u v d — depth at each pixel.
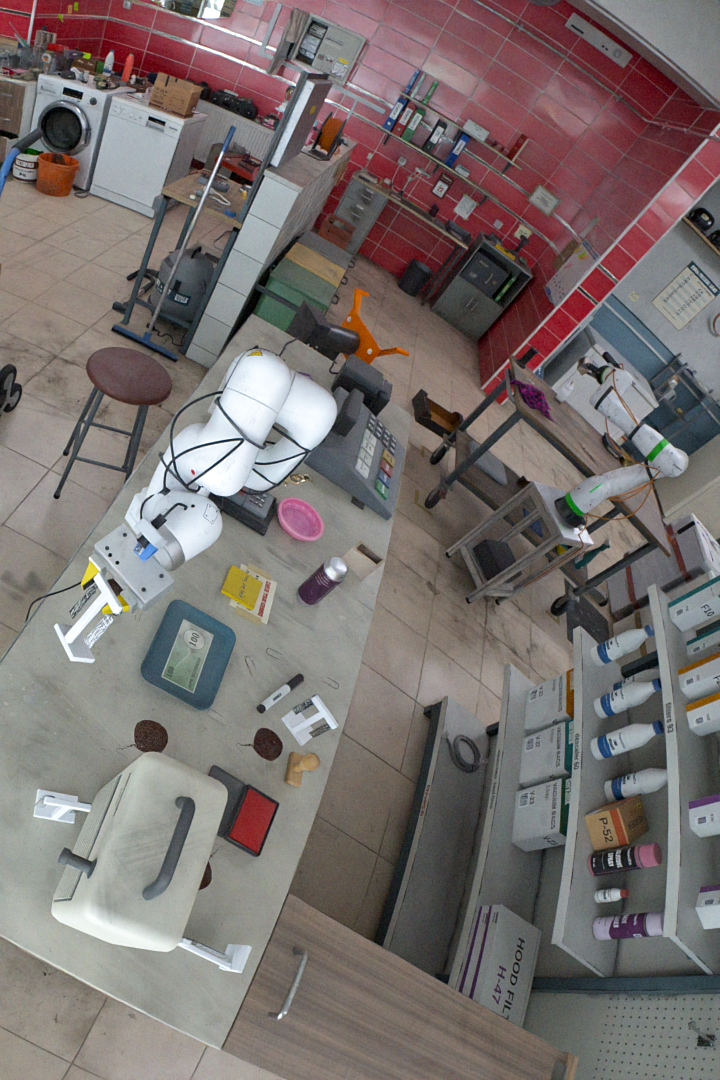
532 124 2.395
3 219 3.160
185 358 2.848
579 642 1.487
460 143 2.776
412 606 2.514
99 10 3.054
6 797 0.885
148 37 3.263
